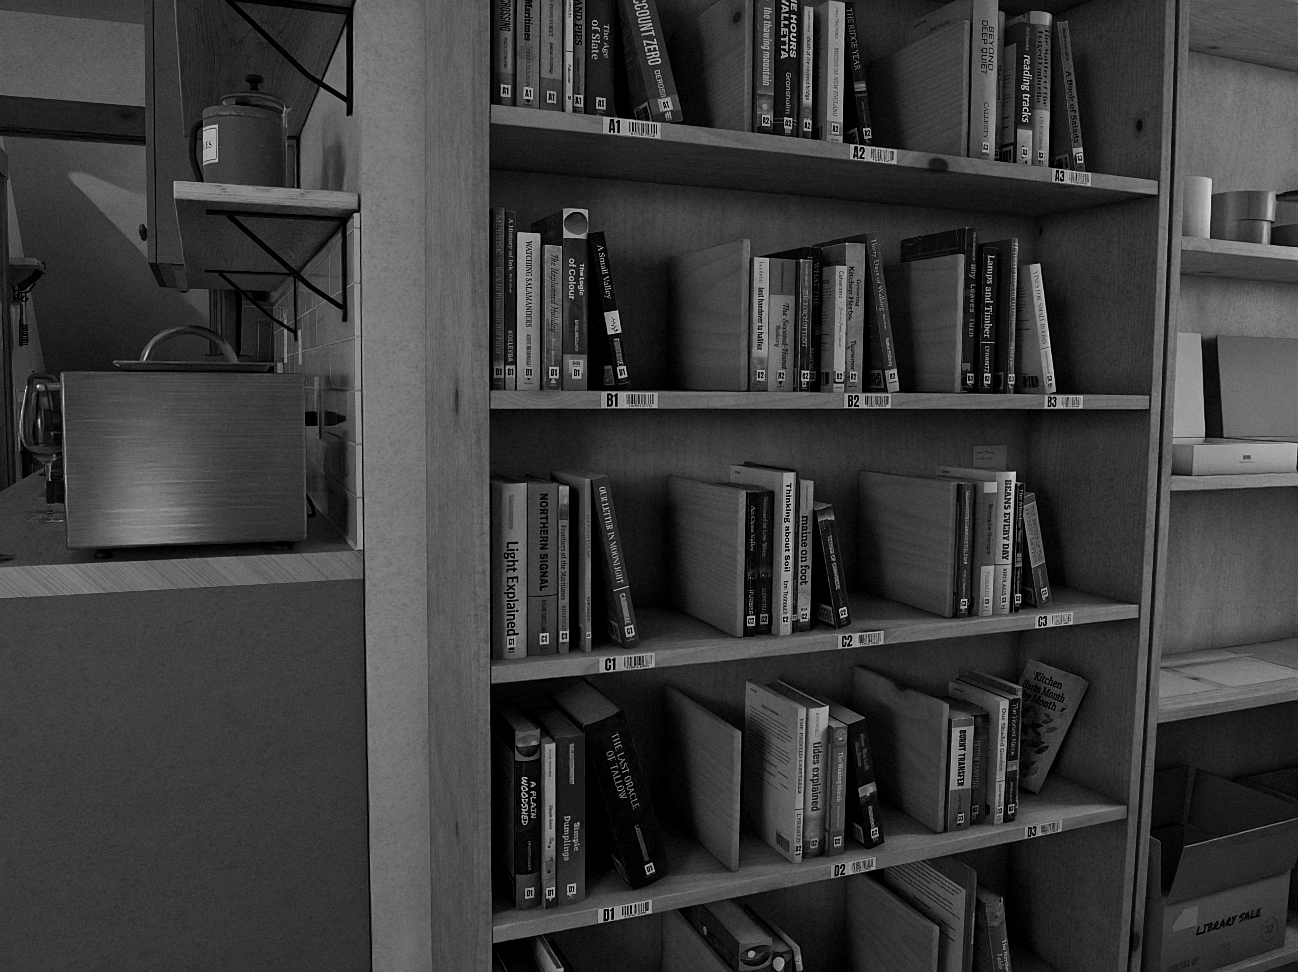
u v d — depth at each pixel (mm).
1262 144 2079
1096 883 1775
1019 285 1599
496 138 1311
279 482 1478
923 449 1825
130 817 1429
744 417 1689
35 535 1623
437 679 1471
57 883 1400
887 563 1708
